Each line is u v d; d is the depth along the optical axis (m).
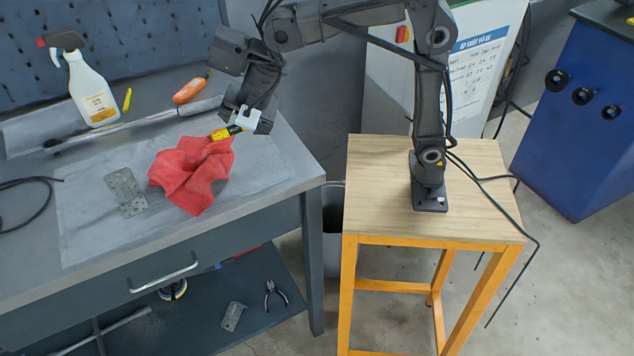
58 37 0.906
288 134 1.036
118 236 0.832
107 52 1.130
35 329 0.843
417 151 0.857
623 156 1.603
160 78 1.221
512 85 1.401
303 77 1.585
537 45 2.185
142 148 1.011
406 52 0.680
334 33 0.666
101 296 0.872
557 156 1.867
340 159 2.022
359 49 1.626
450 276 1.761
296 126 1.736
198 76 1.224
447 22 0.638
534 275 1.756
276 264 1.589
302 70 1.561
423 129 0.810
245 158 0.979
